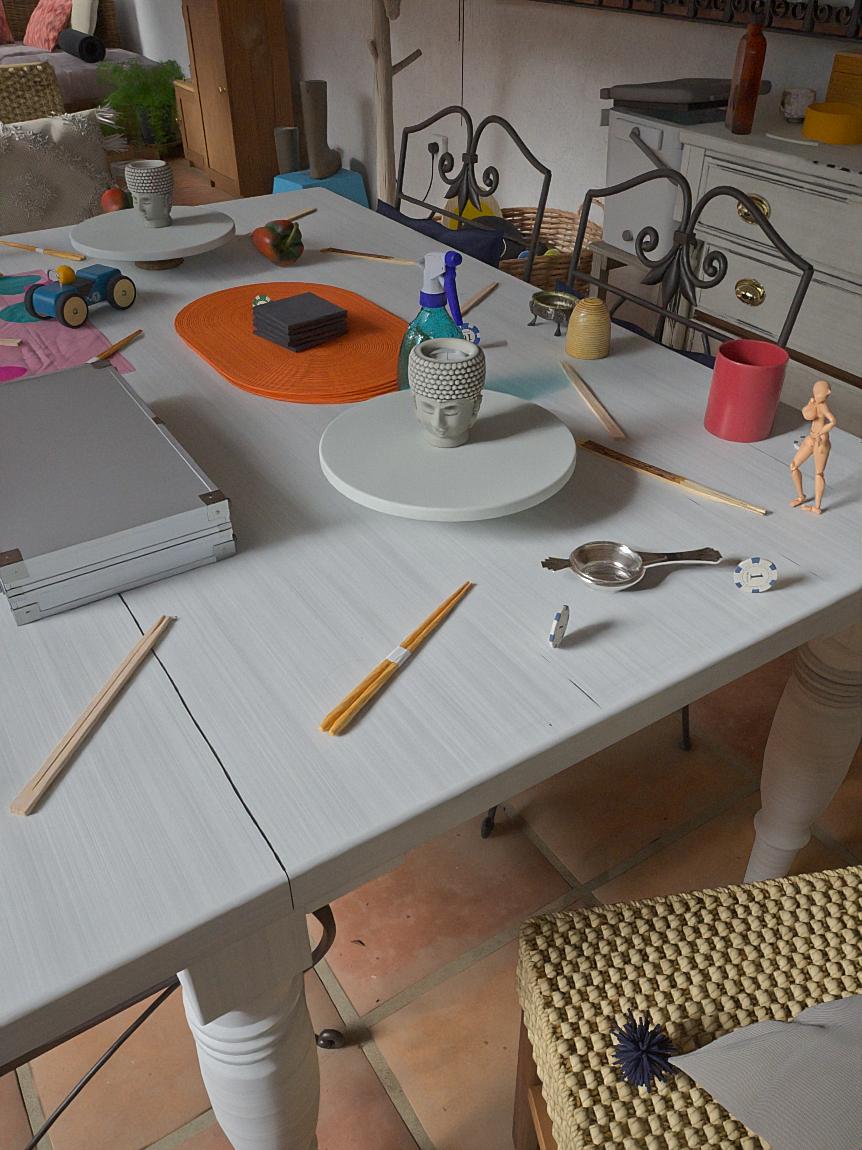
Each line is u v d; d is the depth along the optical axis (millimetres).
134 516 861
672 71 2747
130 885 617
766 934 923
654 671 785
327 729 732
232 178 4752
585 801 1653
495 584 884
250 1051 775
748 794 1667
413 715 744
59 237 1769
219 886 617
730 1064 702
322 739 723
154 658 800
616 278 3227
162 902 607
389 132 3283
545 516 979
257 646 812
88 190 2402
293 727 733
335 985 1378
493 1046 1303
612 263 2604
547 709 749
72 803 673
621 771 1709
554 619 785
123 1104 1241
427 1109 1236
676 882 1517
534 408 1045
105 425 1007
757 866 1380
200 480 913
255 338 1338
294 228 1577
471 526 964
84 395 1067
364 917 1468
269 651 807
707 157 1965
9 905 605
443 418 936
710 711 1833
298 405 1191
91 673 784
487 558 918
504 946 1427
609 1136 780
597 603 860
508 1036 1314
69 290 1384
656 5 2530
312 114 4084
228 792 681
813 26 2192
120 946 582
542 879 1523
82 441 978
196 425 1147
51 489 900
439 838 1589
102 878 622
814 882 972
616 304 1528
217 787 685
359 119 4311
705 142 1939
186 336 1344
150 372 1274
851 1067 608
